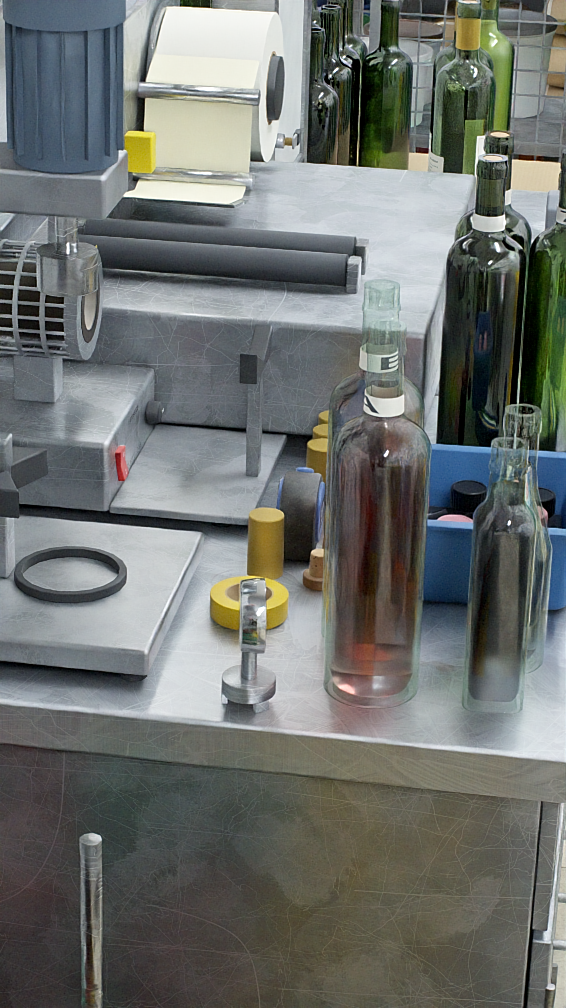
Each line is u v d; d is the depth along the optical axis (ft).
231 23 8.236
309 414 7.325
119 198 5.845
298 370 7.272
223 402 7.357
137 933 6.104
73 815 5.989
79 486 6.822
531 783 5.695
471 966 5.976
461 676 6.027
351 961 6.030
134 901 6.065
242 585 5.740
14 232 8.535
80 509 6.928
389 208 8.367
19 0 5.528
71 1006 6.235
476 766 5.701
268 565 6.495
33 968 6.205
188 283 7.541
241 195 8.052
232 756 5.803
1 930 6.172
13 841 6.052
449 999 6.028
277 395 7.317
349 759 5.751
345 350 7.220
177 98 8.100
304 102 9.910
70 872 6.061
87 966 5.012
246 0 8.876
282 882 5.967
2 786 5.989
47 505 6.868
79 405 7.028
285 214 8.267
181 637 6.188
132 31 7.935
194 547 6.477
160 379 7.360
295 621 6.291
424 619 6.321
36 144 5.649
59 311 6.841
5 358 7.380
